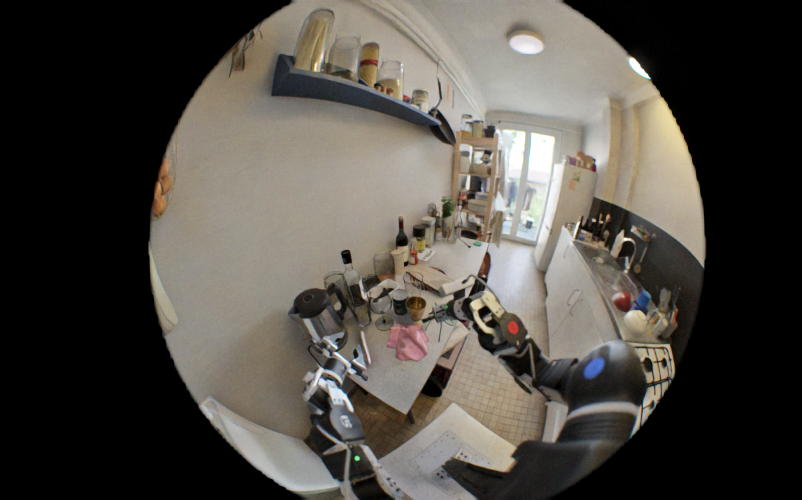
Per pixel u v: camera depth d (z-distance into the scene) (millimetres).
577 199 1666
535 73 938
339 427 154
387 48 476
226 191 231
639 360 59
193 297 153
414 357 527
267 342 386
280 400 388
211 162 163
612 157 959
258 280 363
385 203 869
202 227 182
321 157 477
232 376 221
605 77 430
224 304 252
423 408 842
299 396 490
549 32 329
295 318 416
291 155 379
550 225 2020
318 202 523
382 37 414
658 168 396
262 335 370
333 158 522
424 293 845
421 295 831
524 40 495
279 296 438
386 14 300
